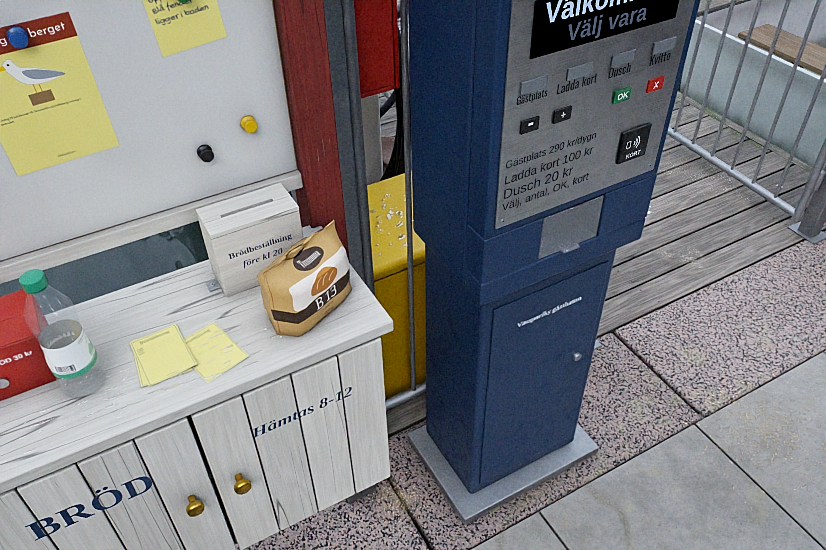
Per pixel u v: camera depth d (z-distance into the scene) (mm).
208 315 1182
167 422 1046
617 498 1983
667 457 2078
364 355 1181
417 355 2131
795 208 2945
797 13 4669
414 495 2002
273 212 1165
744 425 2156
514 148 1196
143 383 1074
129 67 1039
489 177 1213
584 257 1496
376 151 2322
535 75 1123
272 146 1235
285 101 1197
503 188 1241
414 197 1520
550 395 1836
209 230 1133
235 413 1108
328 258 1127
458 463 1954
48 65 984
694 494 1988
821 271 2656
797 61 2551
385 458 1400
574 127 1239
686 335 2431
